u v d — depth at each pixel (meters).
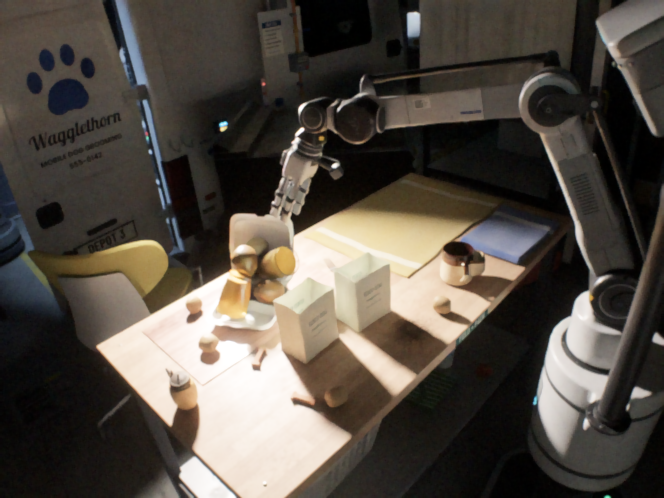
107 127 2.777
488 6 2.873
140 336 1.298
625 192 0.809
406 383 1.091
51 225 2.660
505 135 3.902
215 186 3.426
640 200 3.480
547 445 1.136
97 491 1.817
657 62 0.521
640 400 0.933
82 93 2.601
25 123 2.408
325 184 2.281
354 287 1.188
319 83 3.668
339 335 1.248
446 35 3.157
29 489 1.820
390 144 2.239
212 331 1.294
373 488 1.462
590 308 0.991
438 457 1.557
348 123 1.026
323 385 1.106
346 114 1.017
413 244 1.589
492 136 4.258
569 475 1.107
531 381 2.156
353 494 1.450
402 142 2.251
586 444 1.037
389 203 1.853
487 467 1.806
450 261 1.350
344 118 1.024
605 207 0.883
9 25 2.187
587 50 2.793
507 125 3.852
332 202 2.325
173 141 3.080
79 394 2.286
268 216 1.364
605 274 0.935
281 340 1.197
